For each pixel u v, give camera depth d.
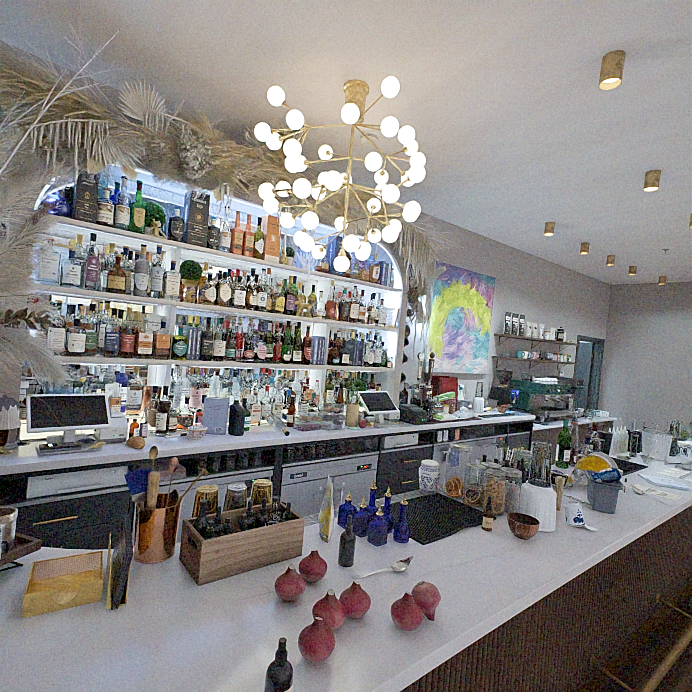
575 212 4.165
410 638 1.022
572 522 1.789
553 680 2.002
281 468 2.884
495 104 2.476
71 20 2.131
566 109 2.474
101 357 2.500
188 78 2.500
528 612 1.808
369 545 1.455
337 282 3.751
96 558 1.245
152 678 0.851
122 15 2.055
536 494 1.698
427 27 1.936
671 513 2.136
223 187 2.680
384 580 1.253
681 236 4.674
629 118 2.522
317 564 1.196
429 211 4.495
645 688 2.135
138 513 1.239
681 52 1.984
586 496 2.204
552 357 6.264
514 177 3.459
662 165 3.073
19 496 2.059
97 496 2.184
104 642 0.933
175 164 2.613
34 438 2.345
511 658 1.732
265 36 2.088
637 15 1.795
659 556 2.943
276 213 3.201
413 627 1.020
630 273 6.232
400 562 1.333
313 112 2.731
